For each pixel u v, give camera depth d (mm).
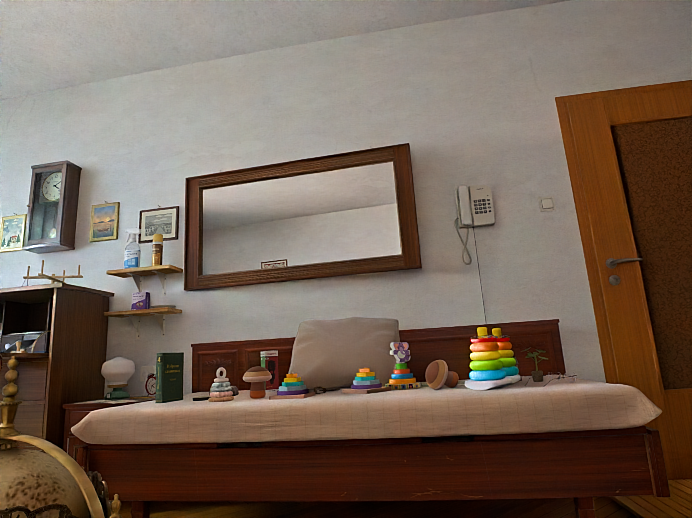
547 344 2131
